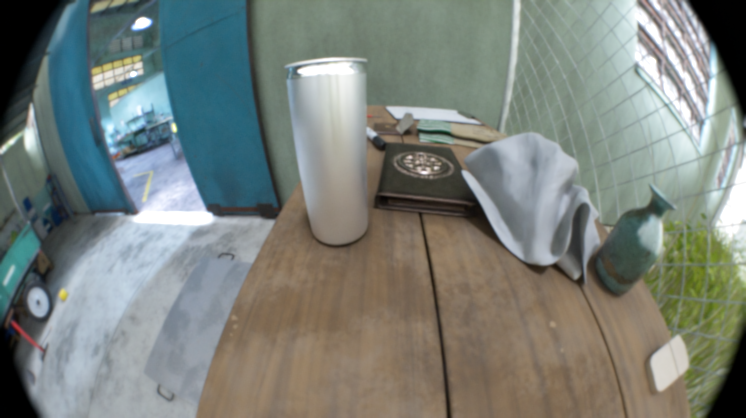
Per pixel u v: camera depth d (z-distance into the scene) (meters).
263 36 0.819
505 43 0.787
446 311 0.152
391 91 1.052
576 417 0.066
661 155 0.847
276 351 0.126
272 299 0.159
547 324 0.132
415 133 0.498
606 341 0.103
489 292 0.163
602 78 0.715
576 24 0.546
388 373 0.118
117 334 0.628
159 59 6.912
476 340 0.132
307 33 0.835
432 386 0.110
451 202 0.233
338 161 0.151
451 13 0.730
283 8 0.720
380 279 0.177
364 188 0.184
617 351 0.090
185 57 0.748
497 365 0.115
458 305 0.156
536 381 0.099
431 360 0.124
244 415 0.086
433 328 0.142
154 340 0.708
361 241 0.212
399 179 0.263
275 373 0.113
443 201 0.234
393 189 0.244
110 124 5.346
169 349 0.694
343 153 0.148
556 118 1.009
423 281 0.175
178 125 1.037
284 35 0.831
